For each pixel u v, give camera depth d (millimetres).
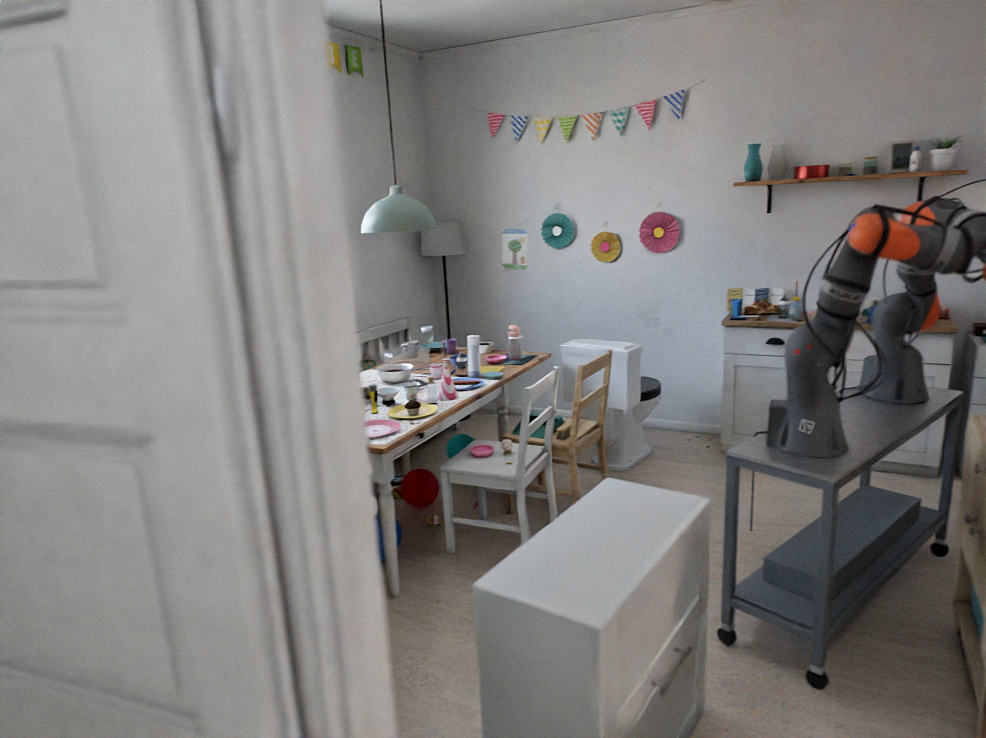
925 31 3776
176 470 842
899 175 3804
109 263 816
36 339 874
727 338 4228
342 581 937
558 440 3560
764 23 4110
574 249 4979
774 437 2424
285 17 794
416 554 3389
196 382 796
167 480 852
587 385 4129
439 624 2815
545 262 5104
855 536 2705
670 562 1833
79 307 851
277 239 805
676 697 2018
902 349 2813
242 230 793
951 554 3142
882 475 4025
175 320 784
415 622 2837
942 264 2023
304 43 824
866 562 2653
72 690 1042
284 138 789
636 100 4542
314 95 845
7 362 905
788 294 4408
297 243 818
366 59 4611
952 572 2998
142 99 725
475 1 3890
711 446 4619
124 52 719
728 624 2559
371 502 1006
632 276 4835
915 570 3028
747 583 2601
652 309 4827
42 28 765
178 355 795
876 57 3903
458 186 5276
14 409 923
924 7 3754
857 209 4123
